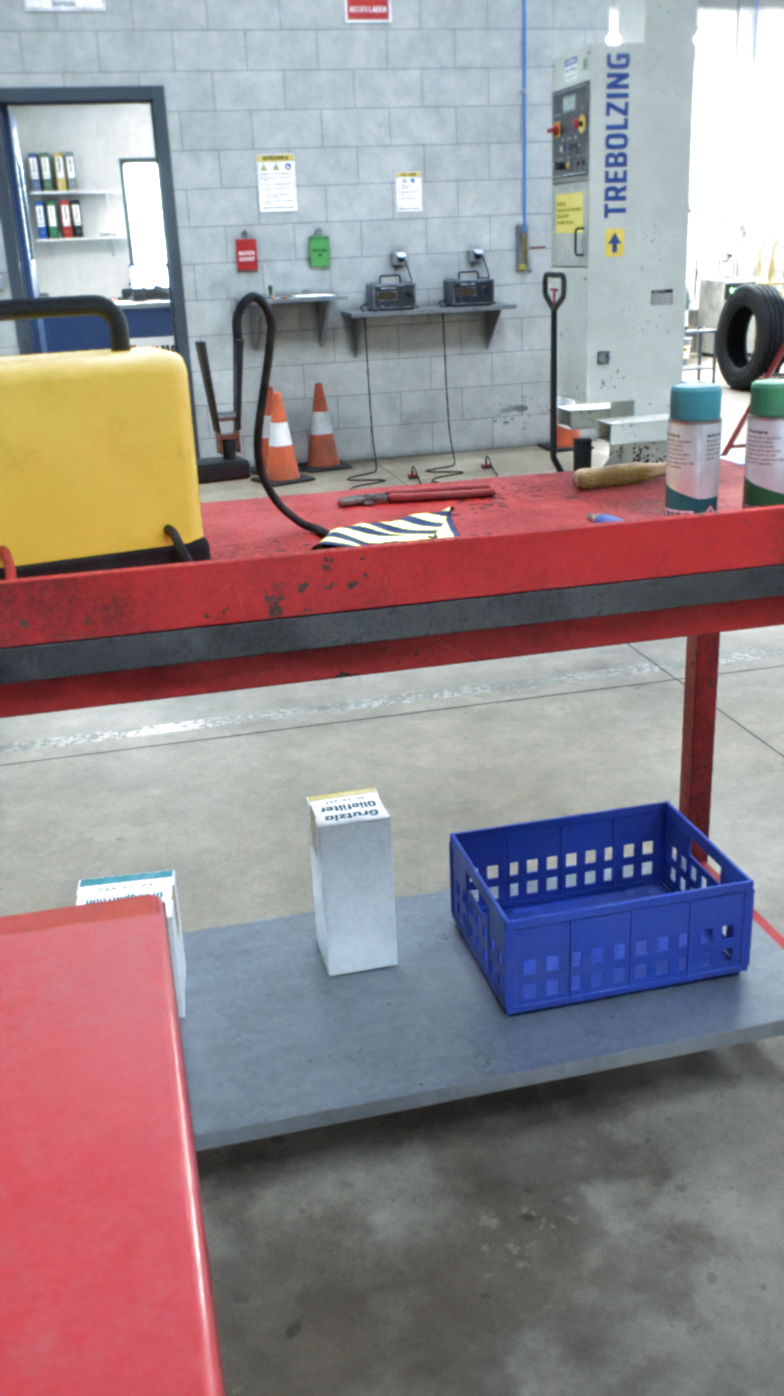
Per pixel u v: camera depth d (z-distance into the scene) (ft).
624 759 10.304
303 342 23.915
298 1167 5.903
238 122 22.323
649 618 4.846
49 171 35.550
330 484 22.552
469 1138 6.046
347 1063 5.733
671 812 6.899
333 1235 5.490
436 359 24.658
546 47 23.173
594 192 15.516
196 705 11.925
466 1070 5.650
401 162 23.236
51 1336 0.926
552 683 12.109
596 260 15.814
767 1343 4.871
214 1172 5.894
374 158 23.095
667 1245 5.361
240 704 11.903
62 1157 1.134
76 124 36.170
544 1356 4.855
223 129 22.302
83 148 36.426
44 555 4.795
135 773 10.432
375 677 12.485
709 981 6.240
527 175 23.879
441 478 22.678
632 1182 5.724
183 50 21.718
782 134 41.385
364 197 23.286
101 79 21.561
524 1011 6.006
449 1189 5.728
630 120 15.324
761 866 8.494
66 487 4.749
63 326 27.017
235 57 21.955
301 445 24.582
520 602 4.579
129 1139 1.154
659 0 15.177
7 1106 1.217
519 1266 5.284
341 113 22.692
